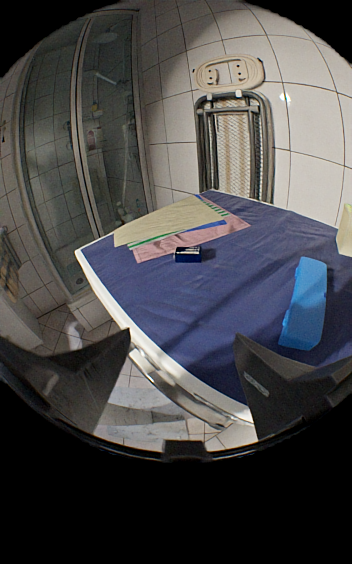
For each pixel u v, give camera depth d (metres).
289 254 0.309
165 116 0.791
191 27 0.368
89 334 0.986
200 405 0.217
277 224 0.401
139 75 0.729
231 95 0.471
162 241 0.392
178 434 0.355
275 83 0.369
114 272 0.315
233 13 0.187
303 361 0.126
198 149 0.681
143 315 0.231
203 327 0.208
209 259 0.328
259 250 0.333
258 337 0.180
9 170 0.660
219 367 0.153
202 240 0.382
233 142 0.601
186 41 0.450
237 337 0.086
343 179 0.358
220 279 0.281
